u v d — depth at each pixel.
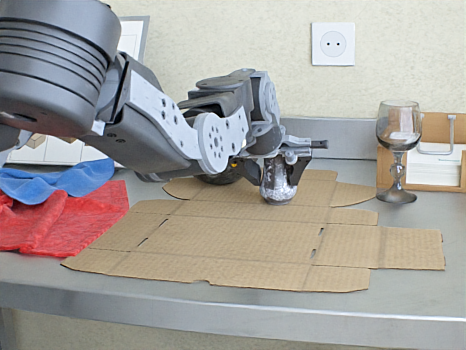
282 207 1.024
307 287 0.740
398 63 1.282
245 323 0.711
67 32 0.453
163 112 0.587
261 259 0.824
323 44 1.299
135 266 0.809
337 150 1.318
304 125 1.322
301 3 1.298
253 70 0.857
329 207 1.018
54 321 1.629
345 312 0.683
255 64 1.350
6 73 0.435
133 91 0.543
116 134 0.553
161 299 0.729
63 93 0.448
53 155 1.307
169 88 1.406
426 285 0.735
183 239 0.898
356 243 0.867
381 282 0.750
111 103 0.522
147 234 0.920
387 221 0.953
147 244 0.882
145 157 0.602
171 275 0.781
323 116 1.344
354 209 1.005
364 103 1.317
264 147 0.919
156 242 0.889
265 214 0.993
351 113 1.329
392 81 1.293
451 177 1.089
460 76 1.258
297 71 1.334
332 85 1.324
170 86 1.405
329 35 1.291
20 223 0.954
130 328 1.578
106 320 0.754
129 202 1.073
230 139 0.702
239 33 1.342
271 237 0.898
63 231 0.923
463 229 0.908
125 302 0.741
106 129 0.542
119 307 0.745
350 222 0.948
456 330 0.657
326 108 1.338
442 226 0.923
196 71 1.383
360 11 1.274
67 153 1.300
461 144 1.228
